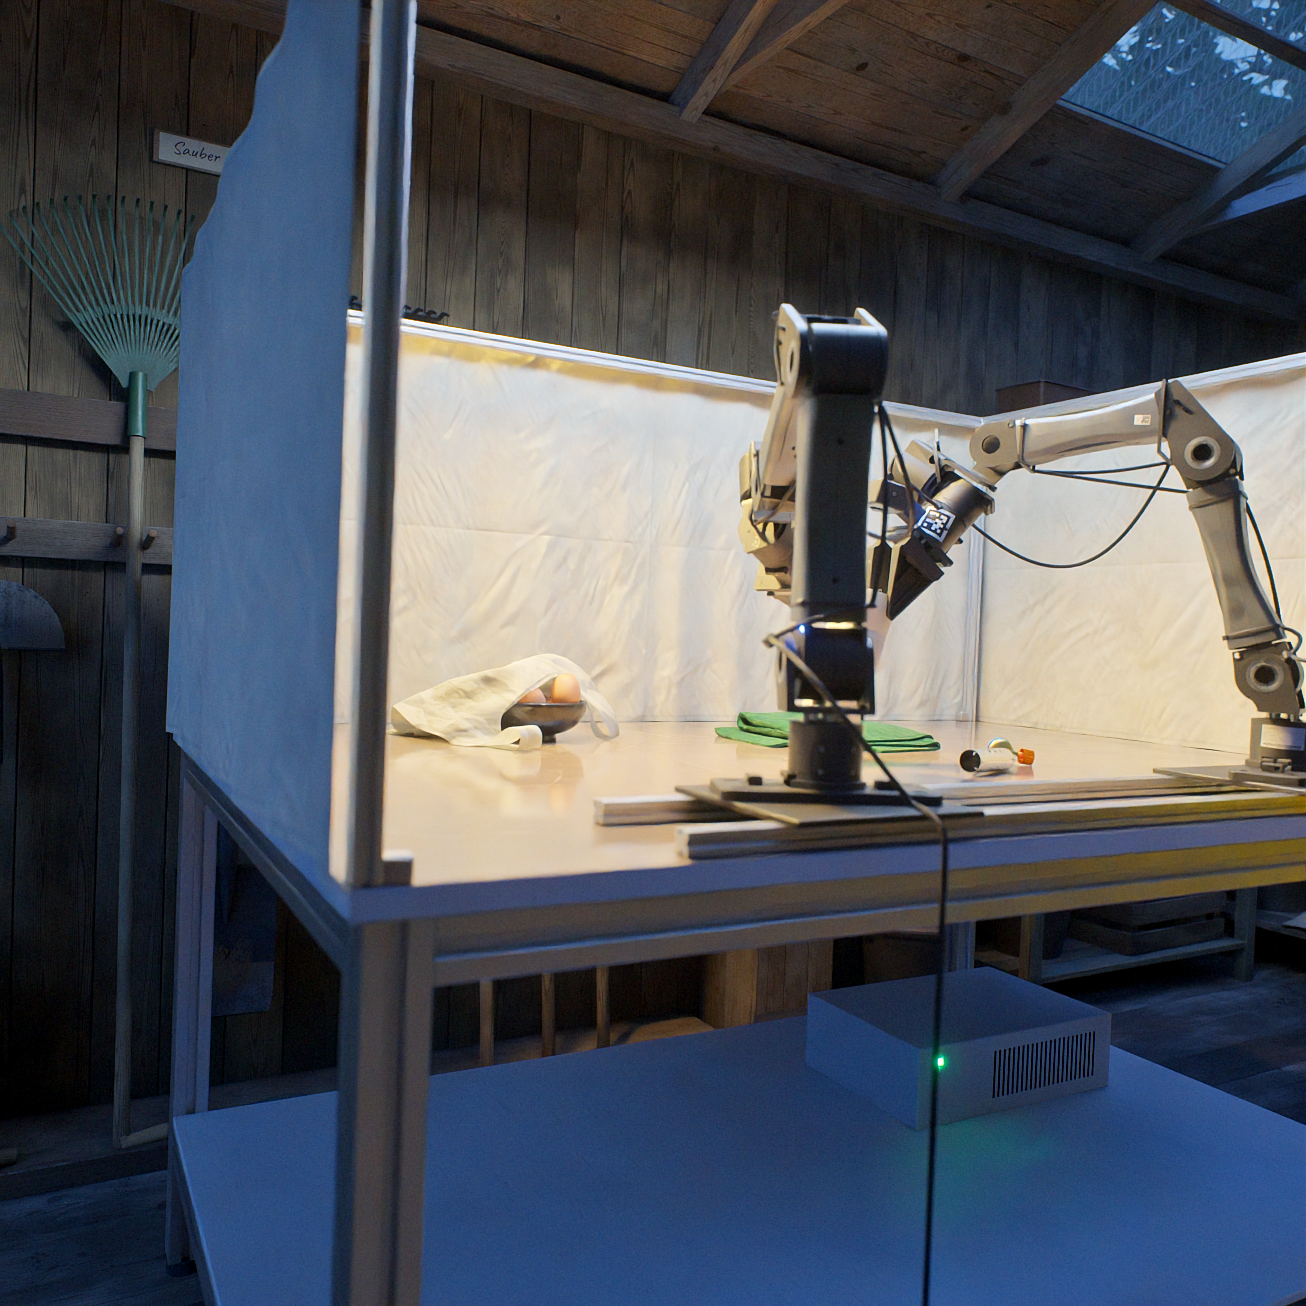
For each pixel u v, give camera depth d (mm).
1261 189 3115
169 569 2135
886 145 2876
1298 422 1771
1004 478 2312
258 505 937
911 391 3047
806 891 856
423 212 2355
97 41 2043
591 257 2554
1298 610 1764
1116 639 2068
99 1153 1867
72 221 2004
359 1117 697
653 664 2016
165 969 2157
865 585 959
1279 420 1803
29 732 2028
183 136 2109
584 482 1937
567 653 1935
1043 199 3178
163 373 2082
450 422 1815
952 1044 1665
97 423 2040
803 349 943
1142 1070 1908
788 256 2827
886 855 879
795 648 969
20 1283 1573
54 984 2063
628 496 1976
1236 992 3142
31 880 2038
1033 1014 1810
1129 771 1502
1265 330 3833
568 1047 2478
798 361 944
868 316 1011
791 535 1278
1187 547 1935
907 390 3040
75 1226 1723
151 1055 2150
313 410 779
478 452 1845
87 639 2069
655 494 2005
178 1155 1516
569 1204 1391
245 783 945
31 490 2016
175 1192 1595
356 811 679
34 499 2019
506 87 2371
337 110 701
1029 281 3257
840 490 963
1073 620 2140
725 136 2639
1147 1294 1246
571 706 1570
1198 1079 2492
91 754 2079
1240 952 3253
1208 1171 1547
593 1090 1736
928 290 3065
